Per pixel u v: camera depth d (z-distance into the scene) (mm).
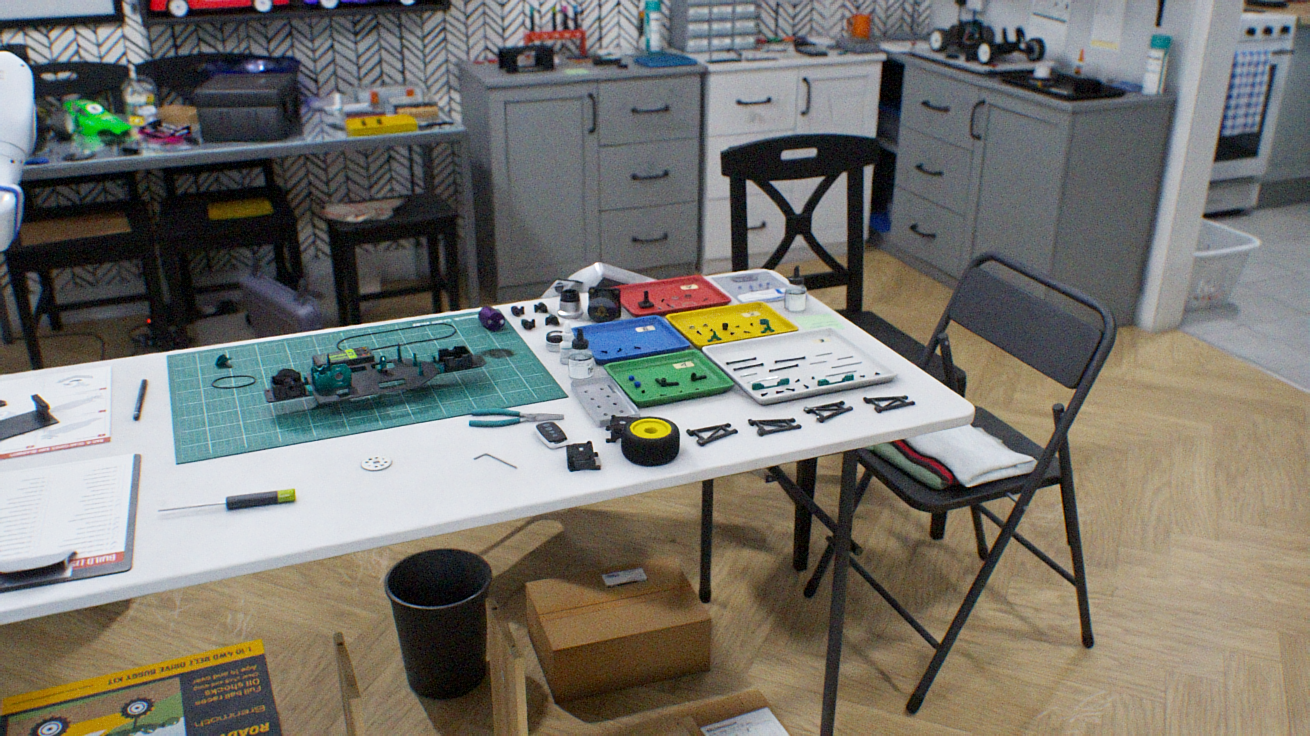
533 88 4025
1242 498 3078
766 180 2858
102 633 2512
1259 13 5059
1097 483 3145
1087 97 3748
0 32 3696
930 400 1908
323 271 4400
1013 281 4105
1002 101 3995
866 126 4611
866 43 4485
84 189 3974
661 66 4185
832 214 4718
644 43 4487
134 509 1571
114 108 3831
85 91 3781
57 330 4043
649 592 2447
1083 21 4188
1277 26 5026
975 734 2256
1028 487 2189
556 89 4059
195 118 3707
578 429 1804
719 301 2258
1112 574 2754
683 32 4446
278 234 3733
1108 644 2513
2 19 3670
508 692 1950
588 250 4346
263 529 1535
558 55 4403
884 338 2889
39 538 1502
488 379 1959
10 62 2209
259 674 2184
